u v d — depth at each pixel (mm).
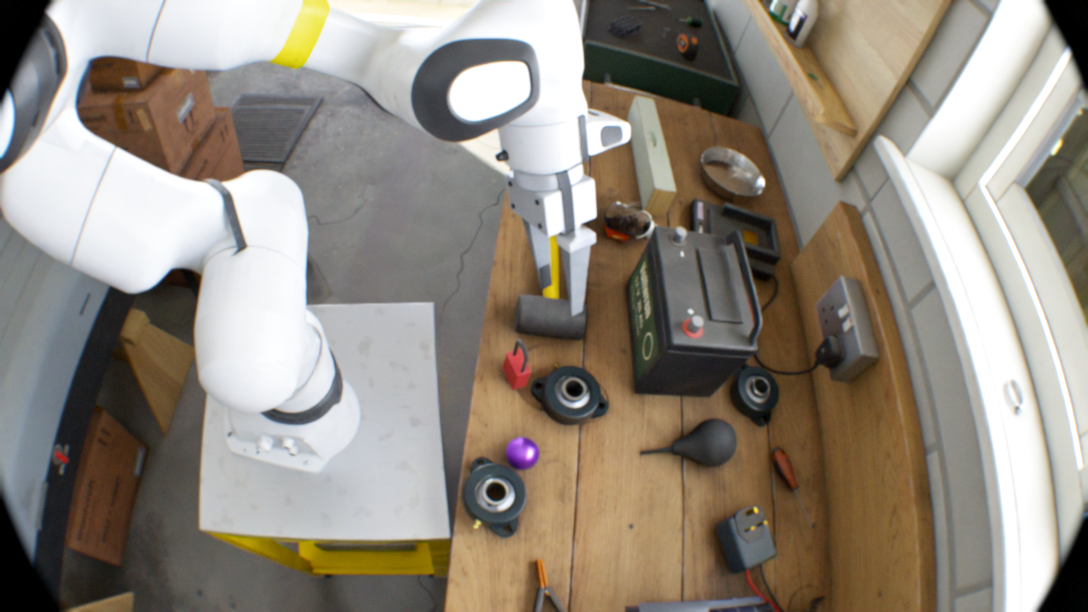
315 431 636
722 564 654
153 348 1268
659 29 1463
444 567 1041
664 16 1537
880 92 750
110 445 1089
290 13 349
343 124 2301
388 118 2370
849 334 712
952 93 587
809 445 784
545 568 619
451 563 602
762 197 1110
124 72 1005
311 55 405
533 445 673
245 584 1194
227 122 1546
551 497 676
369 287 1846
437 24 2955
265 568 1241
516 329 778
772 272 942
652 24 1475
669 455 738
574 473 700
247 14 272
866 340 691
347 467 699
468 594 583
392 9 3020
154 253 336
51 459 704
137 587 1051
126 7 205
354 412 727
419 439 746
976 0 476
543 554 630
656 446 743
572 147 488
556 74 438
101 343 958
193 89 1278
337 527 647
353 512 665
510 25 399
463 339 1805
